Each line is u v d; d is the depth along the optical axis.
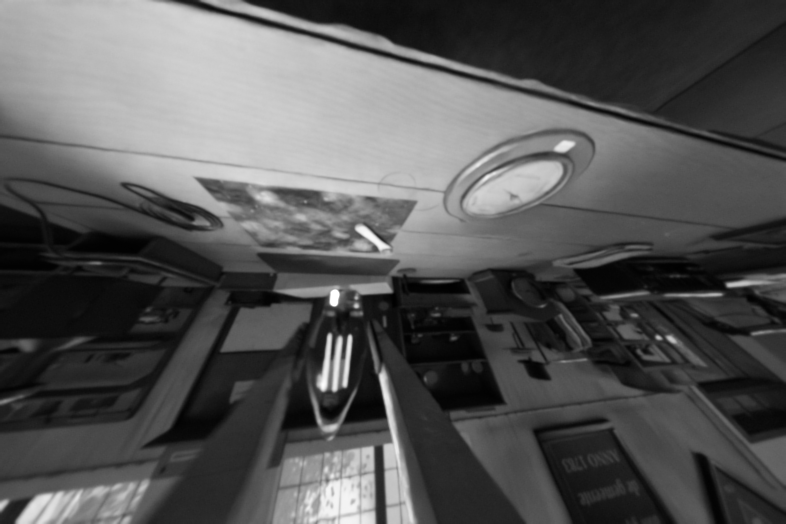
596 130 0.205
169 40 0.134
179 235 0.417
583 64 0.572
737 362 2.636
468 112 0.184
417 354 1.789
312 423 1.216
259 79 0.156
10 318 0.287
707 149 0.231
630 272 0.579
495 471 1.370
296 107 0.177
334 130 0.199
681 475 1.551
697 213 0.372
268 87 0.162
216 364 1.472
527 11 0.472
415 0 0.452
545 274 0.841
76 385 1.285
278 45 0.138
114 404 1.258
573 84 0.620
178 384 1.378
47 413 1.071
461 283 2.134
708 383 2.385
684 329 3.063
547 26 0.496
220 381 1.409
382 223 0.383
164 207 0.300
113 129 0.193
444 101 0.175
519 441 1.511
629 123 0.198
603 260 0.595
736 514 1.433
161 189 0.278
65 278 0.337
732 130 0.785
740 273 0.964
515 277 0.689
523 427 1.577
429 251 0.541
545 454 1.461
